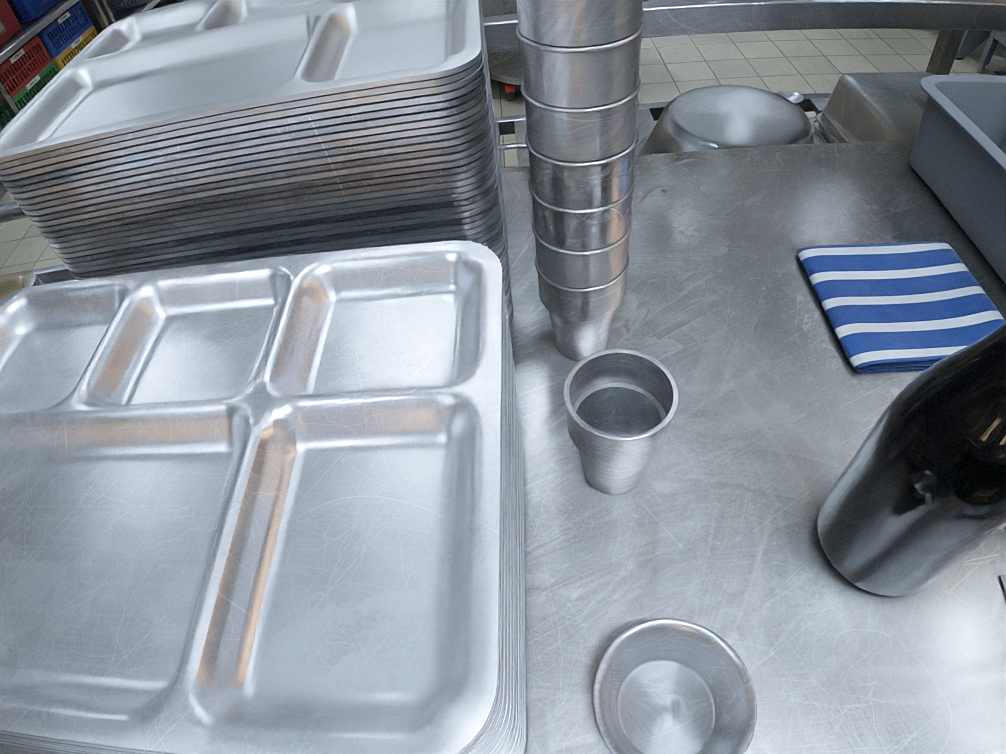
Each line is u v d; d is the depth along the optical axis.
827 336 0.506
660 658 0.360
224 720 0.203
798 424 0.456
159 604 0.252
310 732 0.197
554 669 0.368
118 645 0.241
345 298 0.359
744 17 0.634
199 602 0.231
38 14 2.950
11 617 0.253
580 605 0.391
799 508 0.413
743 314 0.532
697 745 0.329
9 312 0.373
